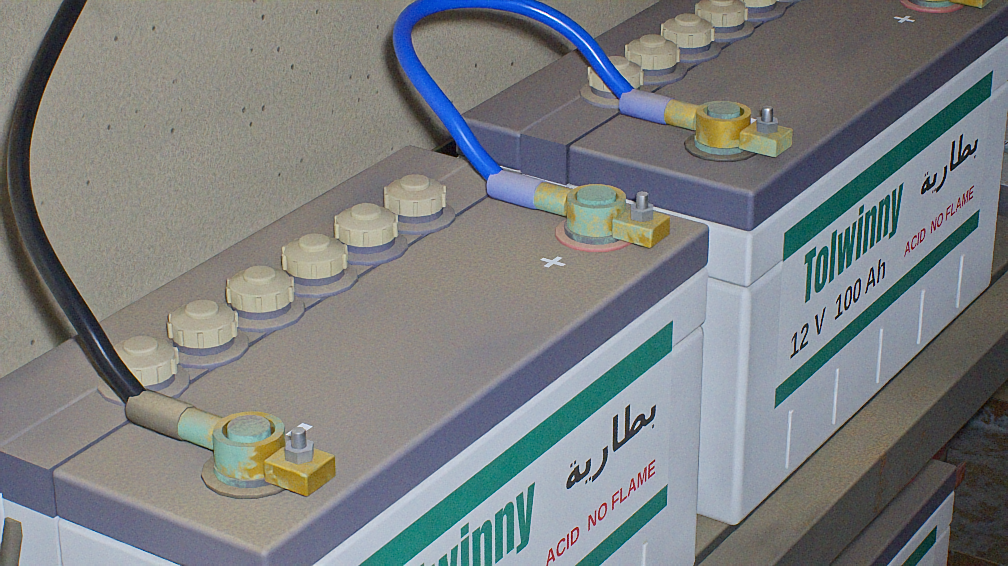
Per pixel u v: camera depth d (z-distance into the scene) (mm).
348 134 1506
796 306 1195
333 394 945
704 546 1191
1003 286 1450
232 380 956
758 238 1136
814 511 1220
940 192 1330
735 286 1147
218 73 1378
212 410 934
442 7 1167
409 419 927
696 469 1142
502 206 1105
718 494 1200
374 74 1514
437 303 1016
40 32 1242
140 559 884
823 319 1230
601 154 1161
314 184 1488
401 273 1042
